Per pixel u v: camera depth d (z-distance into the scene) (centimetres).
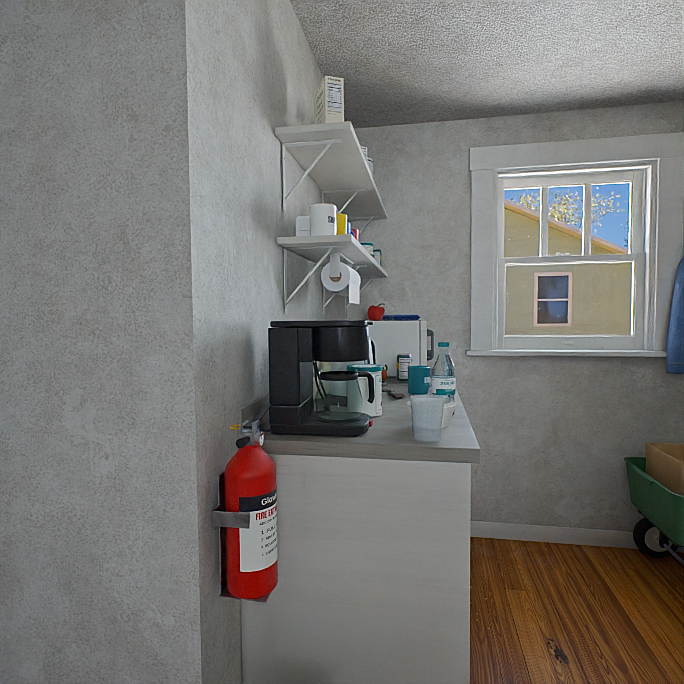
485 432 245.7
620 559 224.4
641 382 230.8
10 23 91.4
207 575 93.2
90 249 90.6
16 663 98.6
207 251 93.2
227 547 93.8
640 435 232.1
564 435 238.6
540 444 241.0
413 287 248.9
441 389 127.6
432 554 100.3
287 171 146.5
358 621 104.1
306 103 169.5
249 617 108.9
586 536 237.9
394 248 249.7
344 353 107.5
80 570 94.6
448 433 110.4
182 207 86.6
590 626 176.3
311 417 116.9
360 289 254.2
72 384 92.8
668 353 221.5
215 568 96.7
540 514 242.7
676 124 222.5
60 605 95.9
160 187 87.3
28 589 97.1
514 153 234.3
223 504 96.1
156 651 92.3
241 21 110.2
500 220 248.6
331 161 156.2
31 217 92.6
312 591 105.8
